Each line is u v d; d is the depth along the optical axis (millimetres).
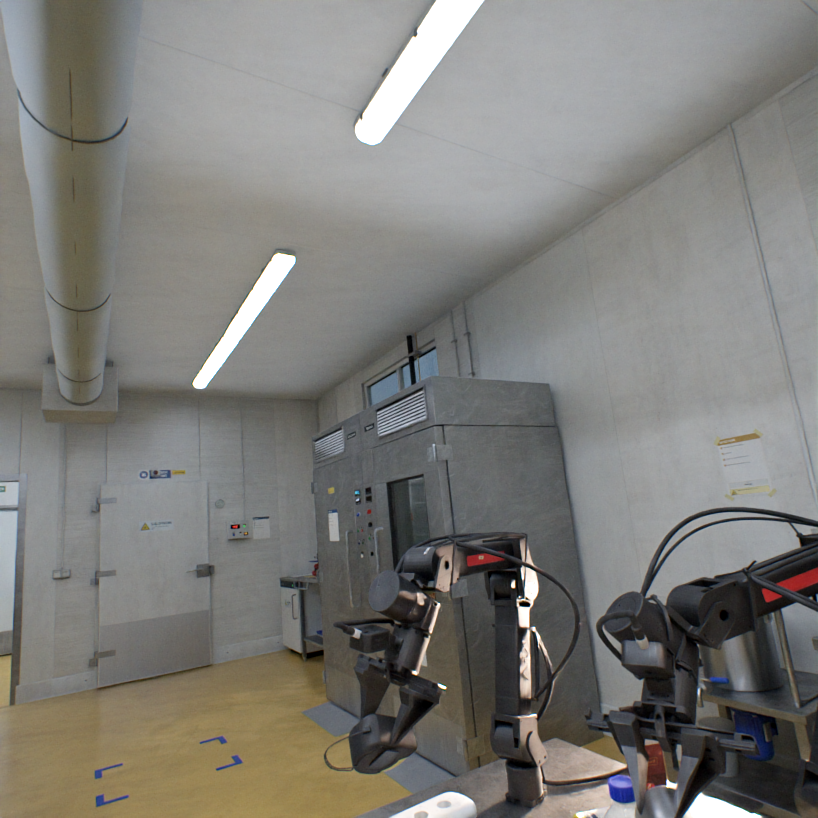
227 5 1881
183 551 6229
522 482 3359
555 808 915
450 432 3162
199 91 2227
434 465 3108
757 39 2229
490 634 3007
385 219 3282
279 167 2731
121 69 1609
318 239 3436
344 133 2539
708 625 640
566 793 959
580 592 3409
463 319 4657
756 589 673
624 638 641
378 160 2748
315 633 6138
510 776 950
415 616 803
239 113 2361
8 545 8323
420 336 5257
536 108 2495
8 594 8199
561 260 3699
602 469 3376
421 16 1989
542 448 3507
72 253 2470
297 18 1952
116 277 3675
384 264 3846
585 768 1044
